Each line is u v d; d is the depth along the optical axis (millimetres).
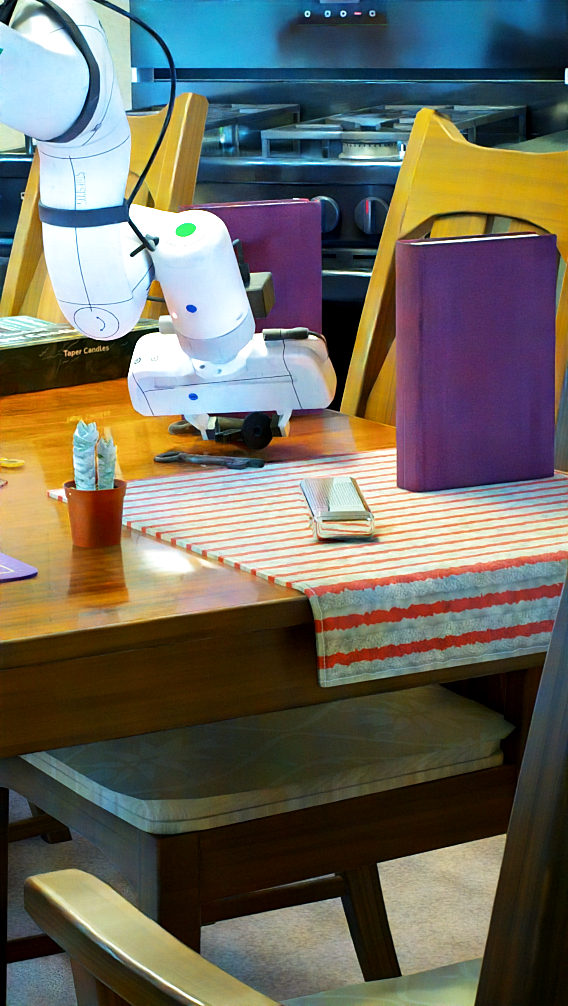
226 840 2545
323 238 3973
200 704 2126
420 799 2657
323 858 2607
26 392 3103
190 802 2514
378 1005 1986
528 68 4462
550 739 1443
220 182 4021
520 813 1470
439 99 4459
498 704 2773
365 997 2011
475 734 2679
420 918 3536
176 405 2710
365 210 3903
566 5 4345
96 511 2303
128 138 2493
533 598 2214
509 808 2717
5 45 2307
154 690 2105
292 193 3978
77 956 1772
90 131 2449
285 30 4542
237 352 2627
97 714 2085
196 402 2702
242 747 2614
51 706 2065
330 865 2613
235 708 2142
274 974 3357
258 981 3336
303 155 4114
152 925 1766
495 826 2711
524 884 1470
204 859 2536
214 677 2128
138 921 1770
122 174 2491
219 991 1688
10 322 3398
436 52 4445
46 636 2028
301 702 2170
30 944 2990
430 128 2958
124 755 2613
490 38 4405
